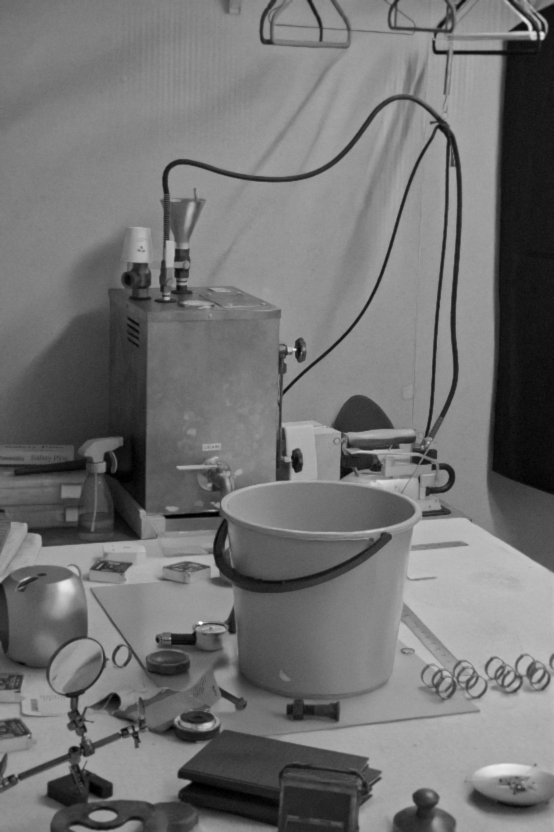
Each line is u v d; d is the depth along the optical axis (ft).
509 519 11.837
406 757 6.622
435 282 11.245
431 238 11.165
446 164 10.112
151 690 7.238
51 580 7.441
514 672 7.405
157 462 9.632
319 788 5.168
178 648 7.756
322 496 7.763
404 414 11.384
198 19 10.325
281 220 10.789
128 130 10.332
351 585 7.014
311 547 6.940
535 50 9.295
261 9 10.442
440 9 10.833
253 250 10.770
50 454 10.030
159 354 9.494
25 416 10.511
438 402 11.449
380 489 7.648
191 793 6.088
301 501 7.759
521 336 11.087
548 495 11.901
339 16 10.619
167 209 9.705
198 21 10.327
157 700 7.053
